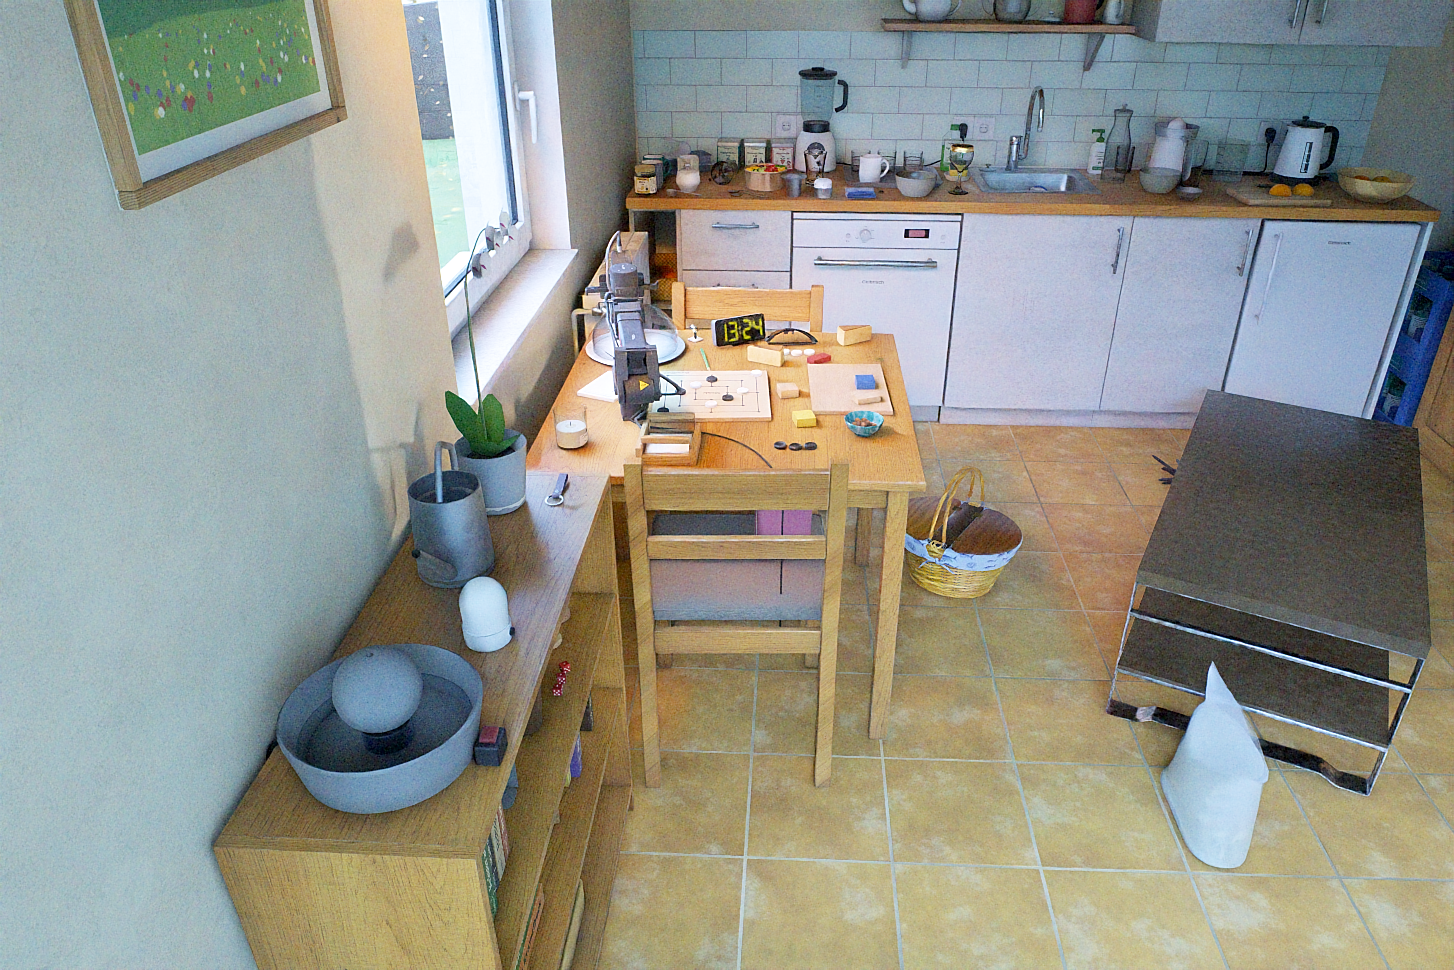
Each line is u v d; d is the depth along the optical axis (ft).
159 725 3.476
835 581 6.863
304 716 4.096
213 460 3.775
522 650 4.712
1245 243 11.829
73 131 2.981
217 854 3.718
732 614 7.201
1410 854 7.163
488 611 4.588
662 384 8.309
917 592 10.018
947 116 13.158
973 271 12.160
